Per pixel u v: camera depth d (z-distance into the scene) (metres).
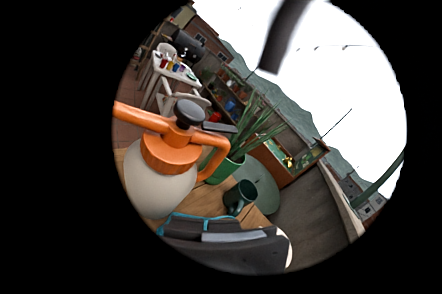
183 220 0.058
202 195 0.300
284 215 0.545
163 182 0.108
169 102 0.846
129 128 0.823
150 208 0.106
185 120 0.099
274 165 0.988
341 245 0.162
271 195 0.670
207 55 3.163
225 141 0.172
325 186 0.510
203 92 2.738
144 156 0.090
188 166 0.125
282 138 2.270
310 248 0.226
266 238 0.051
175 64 1.035
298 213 0.471
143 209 0.107
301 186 0.745
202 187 0.322
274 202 0.635
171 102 0.862
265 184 0.715
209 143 0.150
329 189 0.435
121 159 0.165
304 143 2.105
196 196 0.283
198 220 0.063
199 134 0.135
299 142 2.142
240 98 2.373
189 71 1.426
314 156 0.991
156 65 0.852
